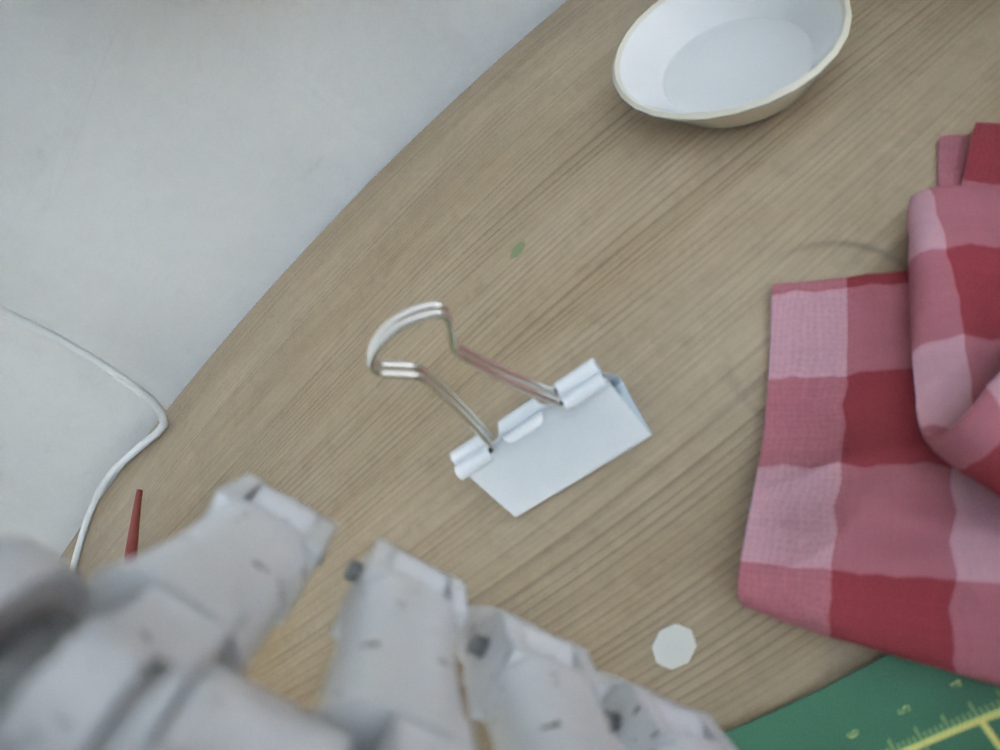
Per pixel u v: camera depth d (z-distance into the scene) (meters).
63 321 0.315
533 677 0.058
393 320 0.114
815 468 0.122
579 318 0.192
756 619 0.124
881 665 0.100
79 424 0.374
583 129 0.232
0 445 0.349
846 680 0.103
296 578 0.055
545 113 0.252
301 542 0.059
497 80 0.290
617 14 0.255
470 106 0.294
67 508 0.424
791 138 0.170
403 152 0.315
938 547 0.093
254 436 0.285
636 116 0.217
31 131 0.233
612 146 0.217
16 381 0.324
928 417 0.101
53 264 0.287
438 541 0.189
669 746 0.056
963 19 0.146
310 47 0.275
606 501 0.160
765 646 0.120
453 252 0.248
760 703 0.114
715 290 0.166
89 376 0.352
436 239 0.259
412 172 0.299
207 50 0.251
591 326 0.188
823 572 0.106
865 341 0.129
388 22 0.282
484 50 0.316
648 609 0.140
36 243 0.273
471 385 0.209
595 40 0.255
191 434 0.334
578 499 0.165
